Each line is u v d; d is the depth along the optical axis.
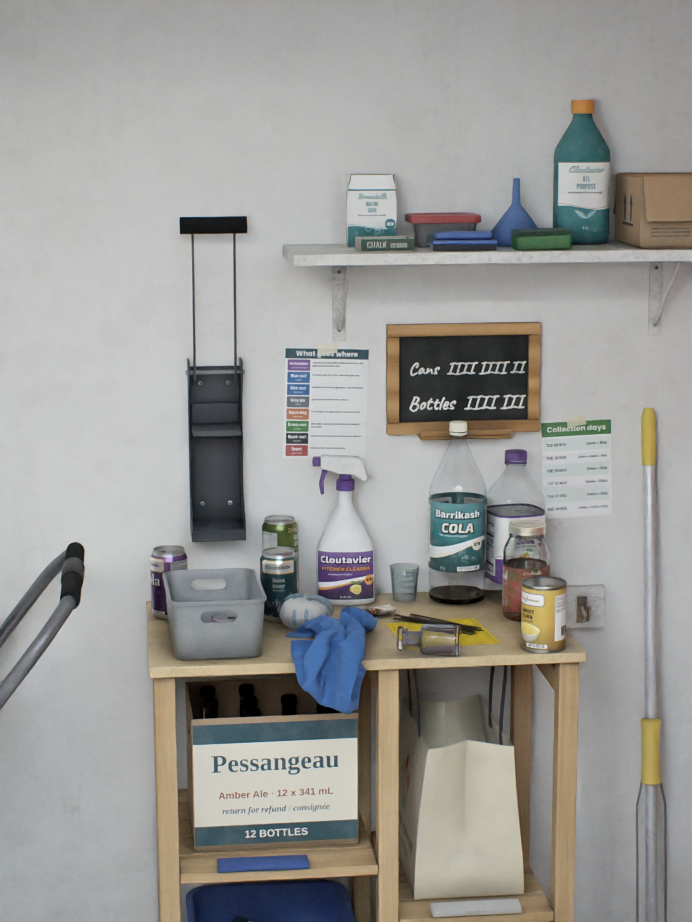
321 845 3.275
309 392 3.454
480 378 3.474
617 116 3.423
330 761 3.250
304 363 3.444
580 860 3.684
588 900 3.702
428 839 3.275
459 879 3.294
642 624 3.608
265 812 3.252
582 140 3.339
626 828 3.682
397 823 3.183
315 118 3.365
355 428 3.476
